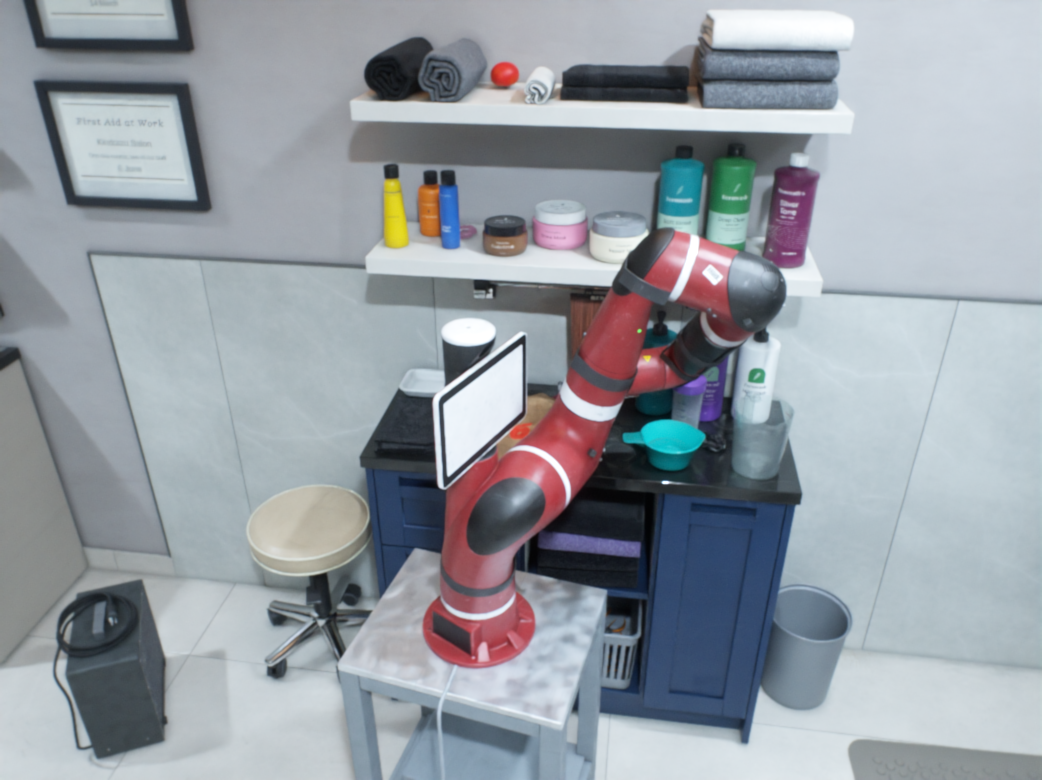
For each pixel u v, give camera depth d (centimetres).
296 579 258.9
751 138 176.0
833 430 205.6
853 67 166.4
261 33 180.6
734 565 184.1
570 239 177.4
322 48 180.2
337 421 227.0
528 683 143.3
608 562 193.1
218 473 242.5
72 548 260.9
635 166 182.4
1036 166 170.3
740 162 167.5
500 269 172.1
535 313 202.2
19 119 198.9
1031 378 191.4
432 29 174.9
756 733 214.3
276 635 244.4
